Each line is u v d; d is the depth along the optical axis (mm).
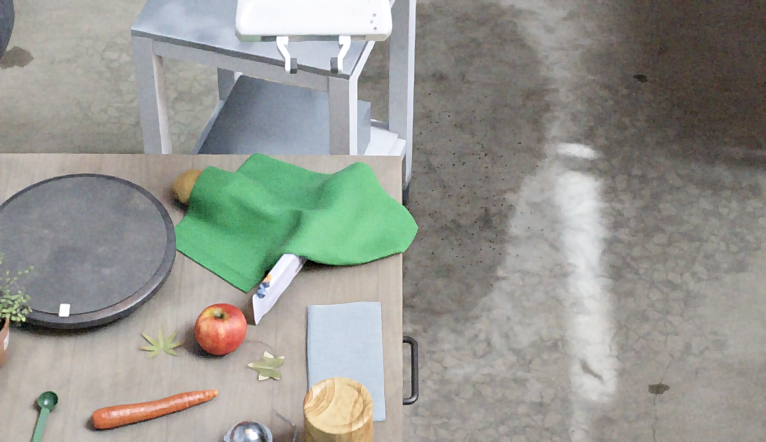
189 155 2718
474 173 3815
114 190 2610
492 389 3435
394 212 2633
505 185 3792
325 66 3021
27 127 3906
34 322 2459
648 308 3569
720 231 3707
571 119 3926
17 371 2441
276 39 2392
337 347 2469
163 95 3218
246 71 3079
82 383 2428
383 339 2482
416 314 3557
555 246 3679
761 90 3994
